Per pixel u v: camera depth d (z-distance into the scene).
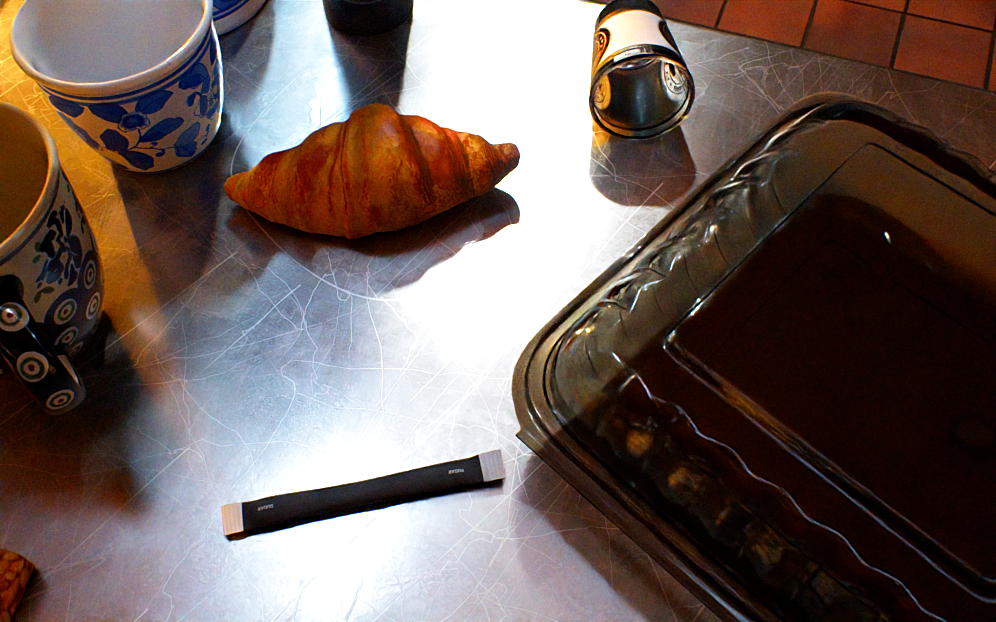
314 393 0.424
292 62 0.535
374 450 0.408
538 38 0.538
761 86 0.512
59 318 0.398
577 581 0.375
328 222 0.456
